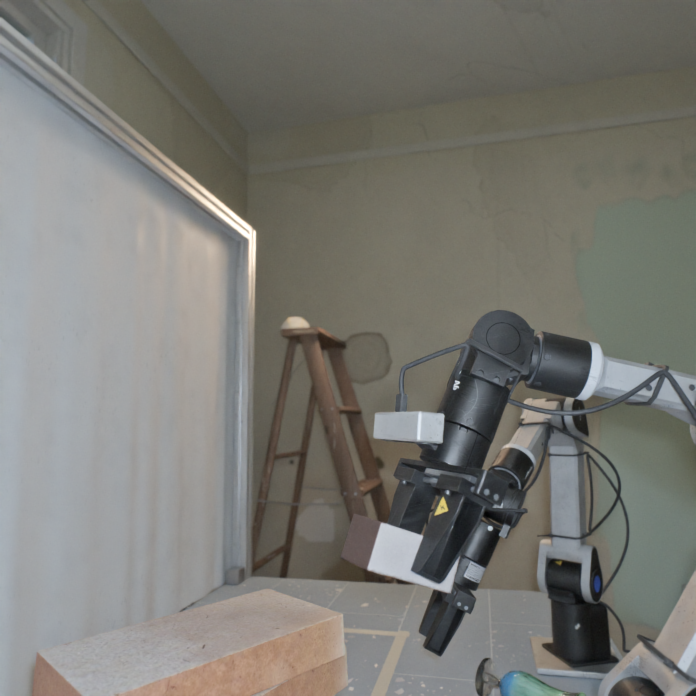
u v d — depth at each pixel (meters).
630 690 0.498
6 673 0.757
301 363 2.744
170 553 1.166
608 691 0.520
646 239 2.437
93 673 0.445
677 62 2.470
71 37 1.682
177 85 2.295
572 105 2.604
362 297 2.714
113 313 1.025
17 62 0.787
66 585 0.878
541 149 2.611
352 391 2.366
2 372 0.781
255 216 2.915
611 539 2.313
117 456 1.016
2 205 0.793
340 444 1.950
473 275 2.599
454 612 0.741
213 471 1.380
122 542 1.015
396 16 2.165
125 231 1.070
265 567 2.650
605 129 2.553
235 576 1.391
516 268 2.555
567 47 2.360
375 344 2.667
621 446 2.351
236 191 2.823
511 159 2.629
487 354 0.499
